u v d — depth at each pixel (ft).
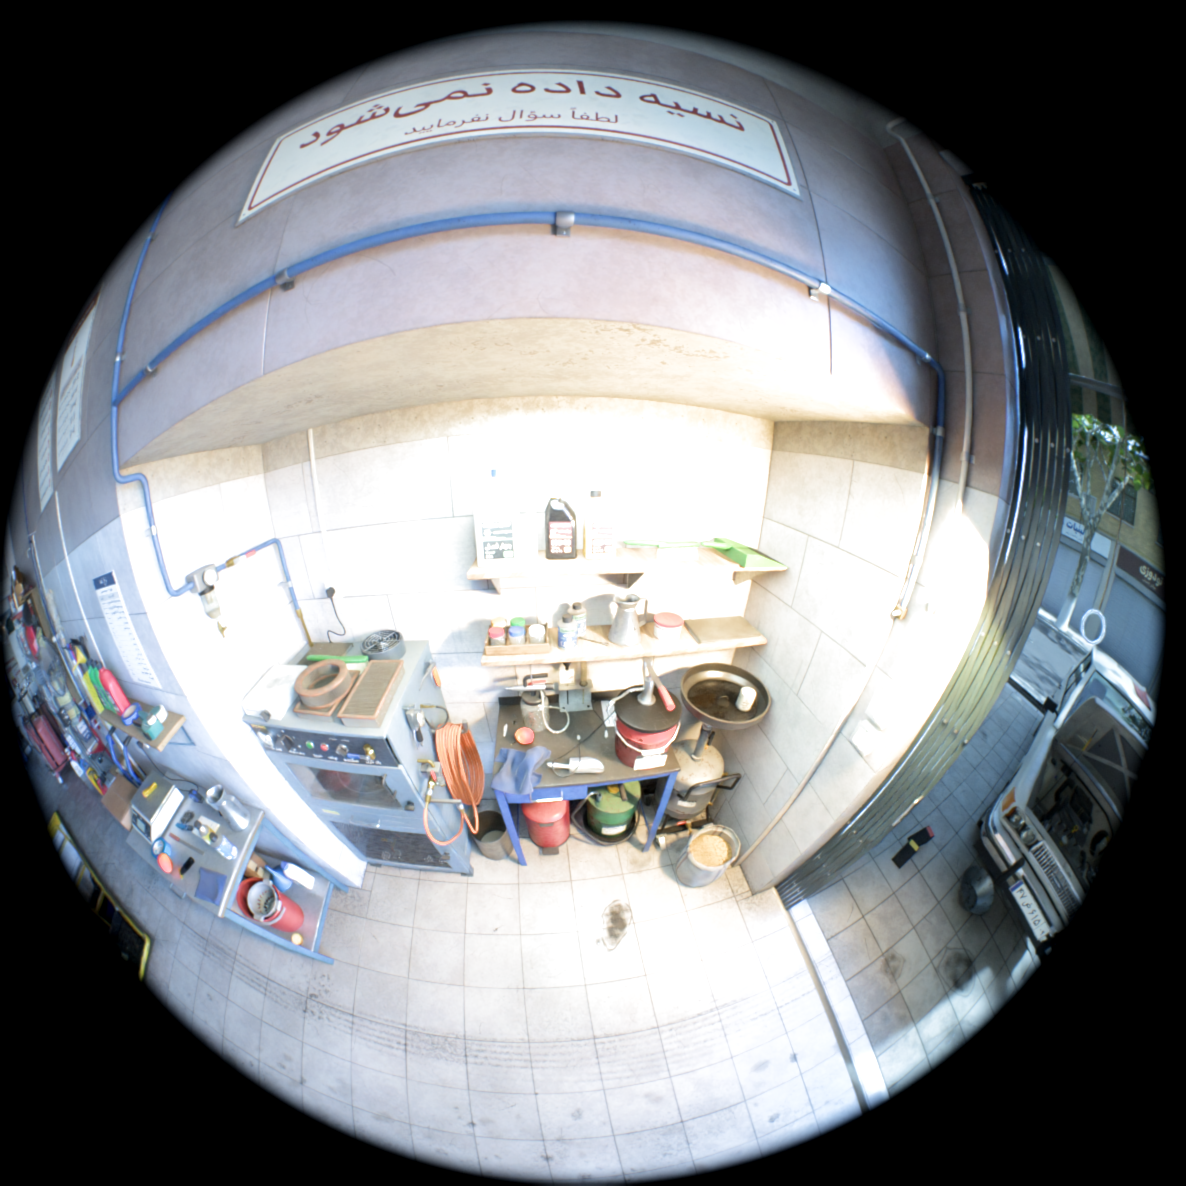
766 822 3.859
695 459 3.717
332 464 3.118
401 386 2.077
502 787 3.541
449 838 3.847
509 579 4.092
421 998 2.220
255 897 2.034
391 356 1.363
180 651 1.682
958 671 1.787
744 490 3.955
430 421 3.145
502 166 0.671
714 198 0.831
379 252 0.830
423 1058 1.214
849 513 2.640
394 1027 1.584
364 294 0.932
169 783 1.812
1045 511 0.788
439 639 4.324
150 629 1.335
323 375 1.330
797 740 3.481
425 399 2.760
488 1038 1.818
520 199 0.811
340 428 2.955
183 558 1.749
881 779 2.490
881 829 2.332
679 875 4.329
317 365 1.148
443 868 4.178
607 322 1.210
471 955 3.121
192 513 1.817
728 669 4.582
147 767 2.143
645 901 4.157
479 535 3.228
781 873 3.482
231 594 2.511
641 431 3.508
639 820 5.291
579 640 4.153
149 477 1.142
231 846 1.766
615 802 4.784
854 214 0.720
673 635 4.048
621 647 4.014
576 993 2.682
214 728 1.990
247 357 0.879
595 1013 2.360
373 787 3.631
